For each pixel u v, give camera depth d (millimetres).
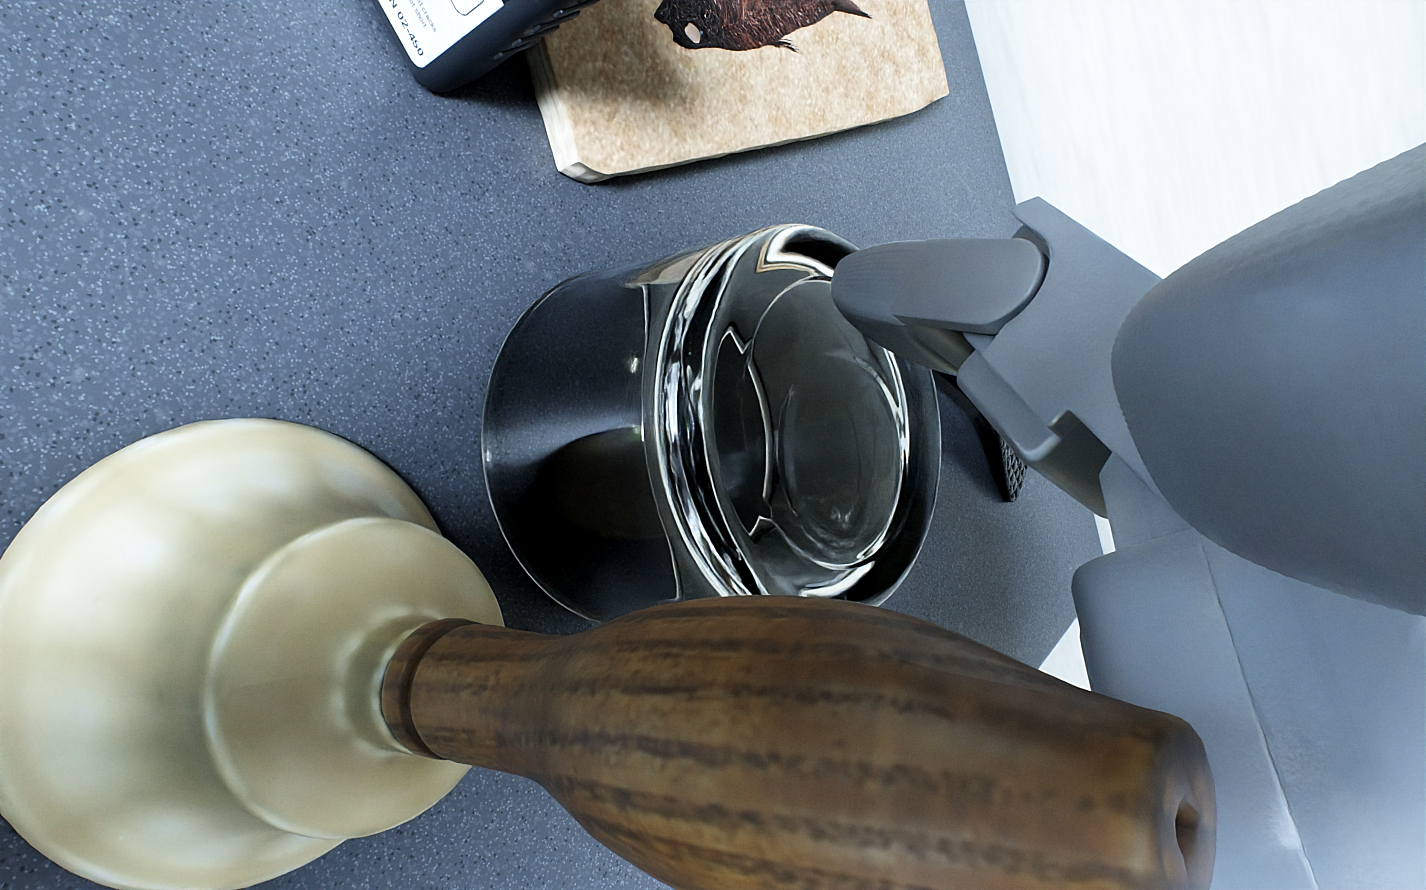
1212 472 53
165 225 162
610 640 81
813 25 289
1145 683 86
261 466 156
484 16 175
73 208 152
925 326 147
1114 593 92
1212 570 85
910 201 338
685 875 69
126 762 131
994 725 57
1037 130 385
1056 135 381
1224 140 342
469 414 202
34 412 146
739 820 63
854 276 163
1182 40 339
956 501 342
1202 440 53
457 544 197
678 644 74
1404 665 71
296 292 177
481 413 204
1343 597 76
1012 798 54
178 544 137
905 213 335
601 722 75
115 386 155
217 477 151
